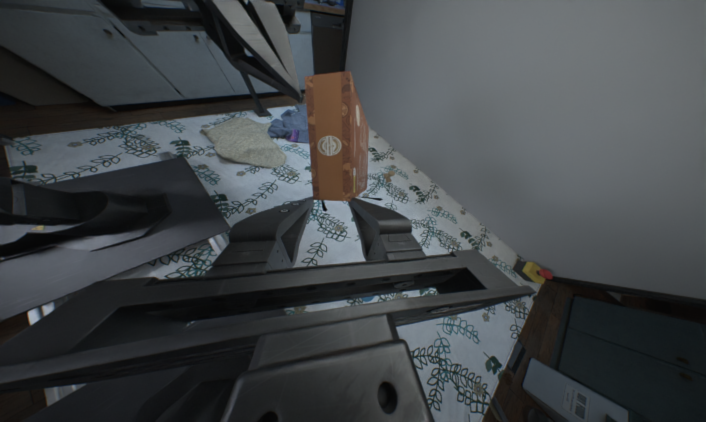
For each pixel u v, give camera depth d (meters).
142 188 0.394
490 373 0.405
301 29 1.413
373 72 0.612
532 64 0.325
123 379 0.256
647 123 0.273
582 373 0.976
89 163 0.432
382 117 0.718
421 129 0.607
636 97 0.267
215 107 1.592
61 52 0.924
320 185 0.129
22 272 0.287
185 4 0.352
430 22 0.402
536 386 0.968
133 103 1.281
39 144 0.427
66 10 0.836
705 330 0.893
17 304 0.269
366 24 0.522
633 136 0.290
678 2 0.208
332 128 0.115
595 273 0.468
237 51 0.134
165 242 0.358
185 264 0.372
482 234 0.634
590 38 0.265
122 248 0.336
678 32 0.218
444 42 0.405
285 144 0.629
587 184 0.370
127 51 1.039
